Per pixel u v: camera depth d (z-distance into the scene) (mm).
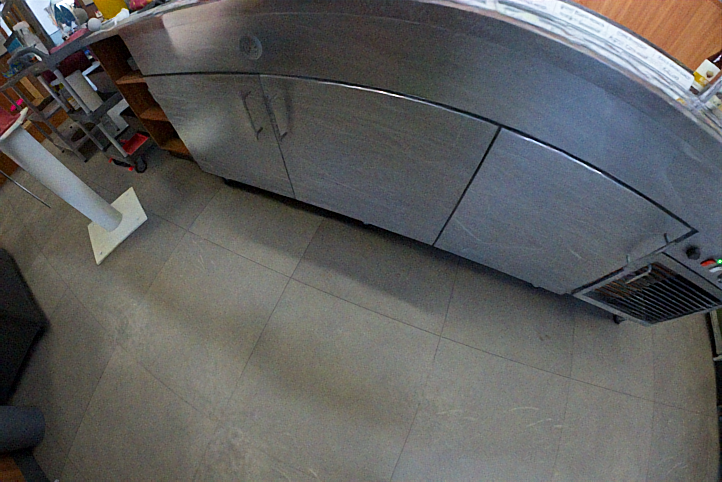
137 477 565
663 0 277
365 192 774
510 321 890
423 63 373
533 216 560
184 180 1237
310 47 413
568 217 504
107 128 1637
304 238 1057
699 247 336
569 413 702
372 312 913
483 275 984
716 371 660
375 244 1047
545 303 921
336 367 819
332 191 838
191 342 836
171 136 1286
